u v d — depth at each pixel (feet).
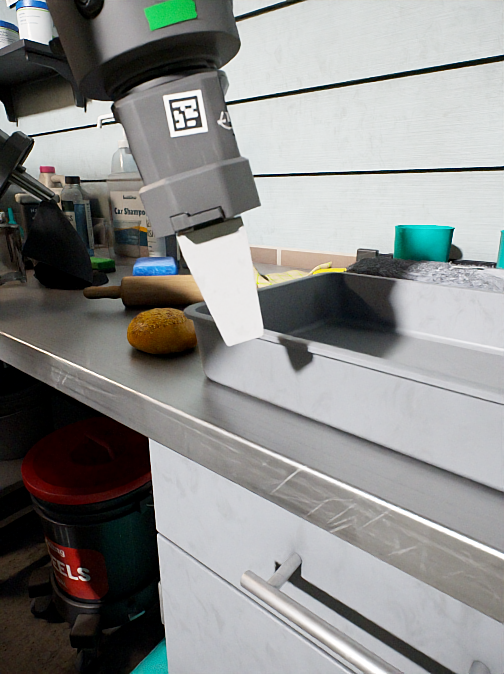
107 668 3.097
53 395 5.859
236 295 0.689
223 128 0.648
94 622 3.026
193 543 1.337
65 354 1.346
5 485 4.042
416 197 2.431
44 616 3.477
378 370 0.788
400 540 0.700
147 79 0.664
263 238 3.138
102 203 4.280
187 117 0.633
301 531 1.025
